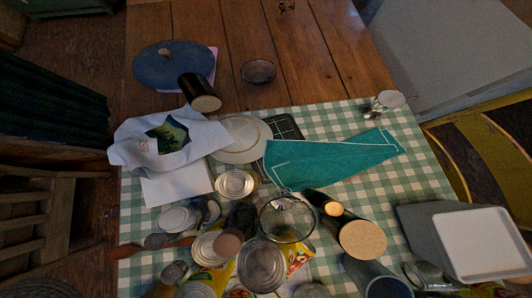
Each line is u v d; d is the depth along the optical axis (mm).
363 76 466
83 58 1405
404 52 586
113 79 1343
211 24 523
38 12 1436
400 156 397
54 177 821
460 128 374
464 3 405
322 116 428
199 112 426
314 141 405
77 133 933
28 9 1394
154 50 462
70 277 948
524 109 1267
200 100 362
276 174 378
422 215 291
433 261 286
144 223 353
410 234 327
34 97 777
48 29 1501
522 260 262
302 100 443
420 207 323
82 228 1022
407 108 435
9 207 696
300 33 513
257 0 555
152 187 350
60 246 790
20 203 724
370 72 470
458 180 409
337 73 469
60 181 846
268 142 386
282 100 443
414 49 551
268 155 391
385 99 390
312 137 411
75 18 1541
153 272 328
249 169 388
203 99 363
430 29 489
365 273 263
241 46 497
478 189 1093
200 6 547
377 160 386
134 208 362
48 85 862
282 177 375
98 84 1329
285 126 416
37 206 790
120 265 331
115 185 1098
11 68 736
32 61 1396
